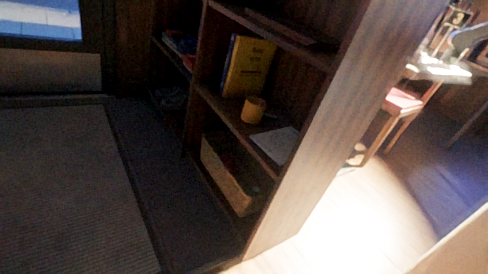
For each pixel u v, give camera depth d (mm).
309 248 1026
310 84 896
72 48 1303
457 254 605
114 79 1503
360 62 521
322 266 973
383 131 1514
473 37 1006
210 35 943
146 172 1125
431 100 3285
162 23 1384
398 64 621
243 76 982
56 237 794
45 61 1273
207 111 1165
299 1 886
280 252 975
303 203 864
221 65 1052
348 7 744
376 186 1523
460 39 1015
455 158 2218
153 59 1479
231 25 965
